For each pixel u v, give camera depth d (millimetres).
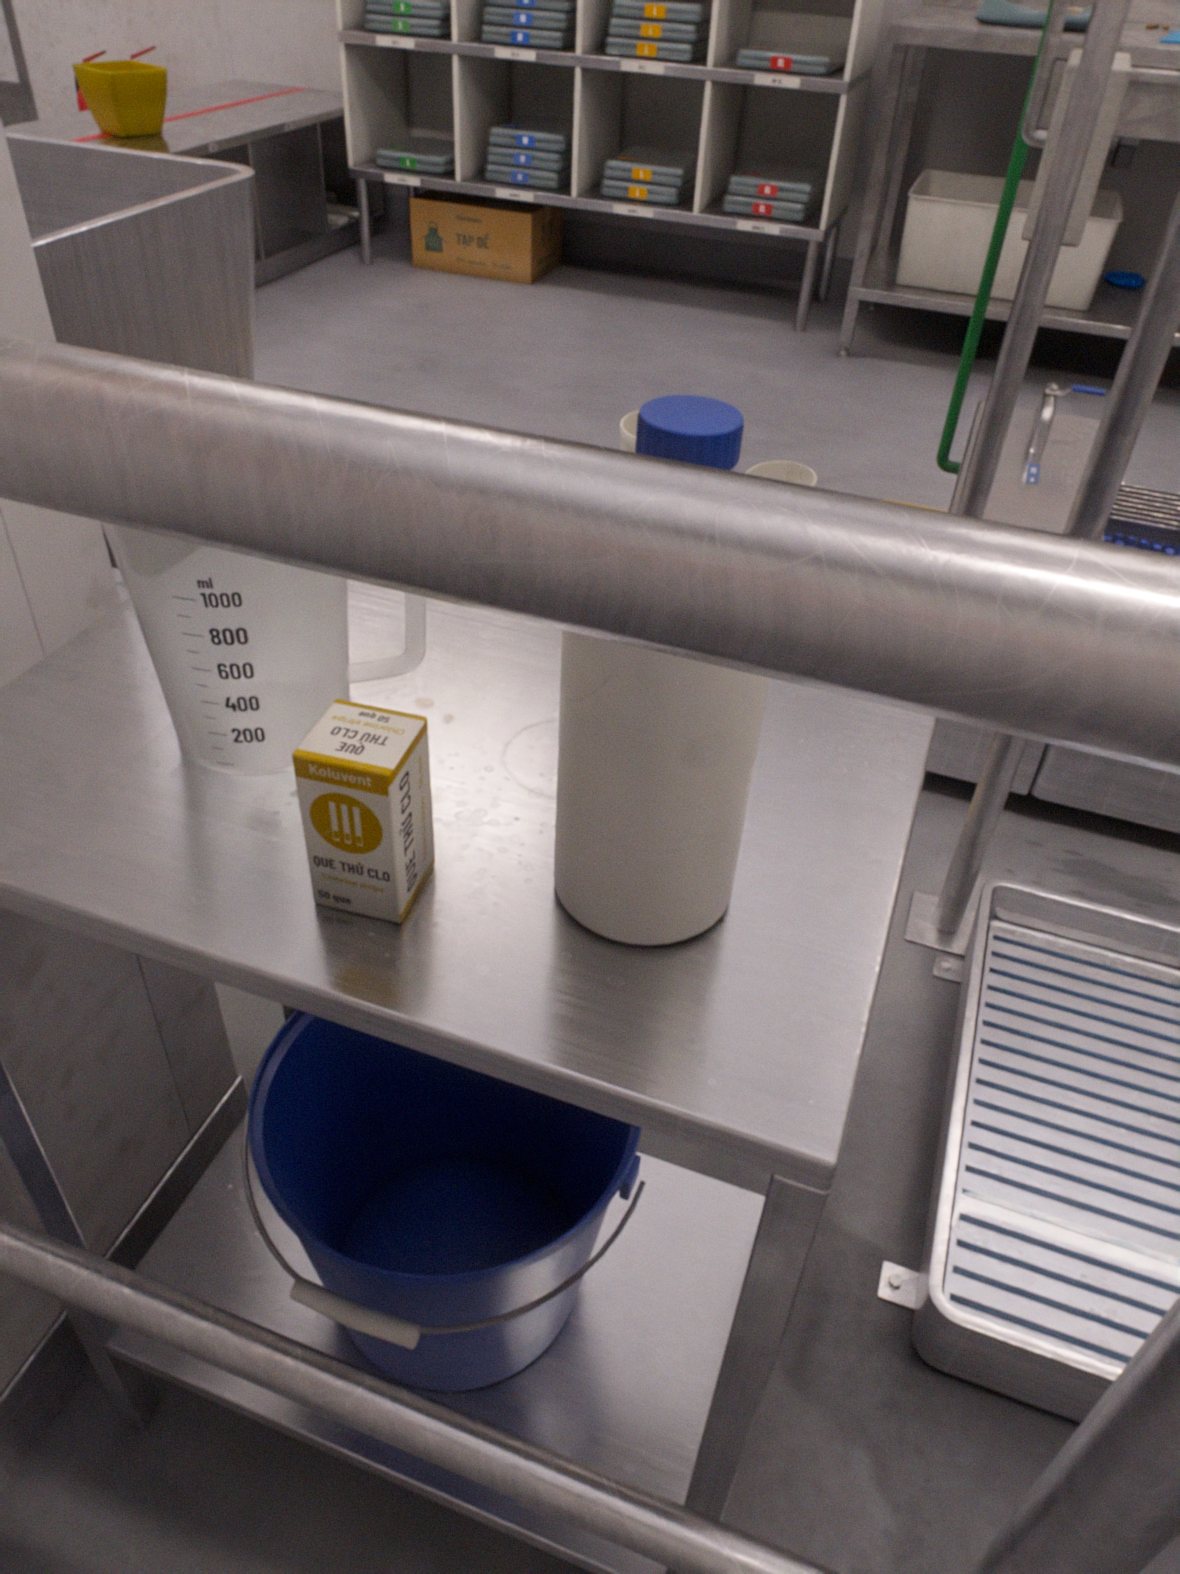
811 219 3457
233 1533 955
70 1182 955
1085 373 3368
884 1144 1277
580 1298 962
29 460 249
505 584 224
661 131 3726
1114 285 3384
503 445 224
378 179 3730
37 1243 615
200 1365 906
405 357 3216
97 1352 921
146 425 238
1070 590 193
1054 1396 1032
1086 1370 985
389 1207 1014
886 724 671
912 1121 1303
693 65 3234
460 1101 1017
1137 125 2789
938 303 3201
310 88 4034
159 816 579
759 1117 454
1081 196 1436
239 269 1043
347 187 4193
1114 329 3085
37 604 753
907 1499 998
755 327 3572
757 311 3704
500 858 566
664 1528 522
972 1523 985
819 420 2981
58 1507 964
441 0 3468
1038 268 1309
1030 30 2816
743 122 3627
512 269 3812
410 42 3448
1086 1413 1031
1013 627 194
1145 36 2827
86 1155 967
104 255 879
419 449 224
